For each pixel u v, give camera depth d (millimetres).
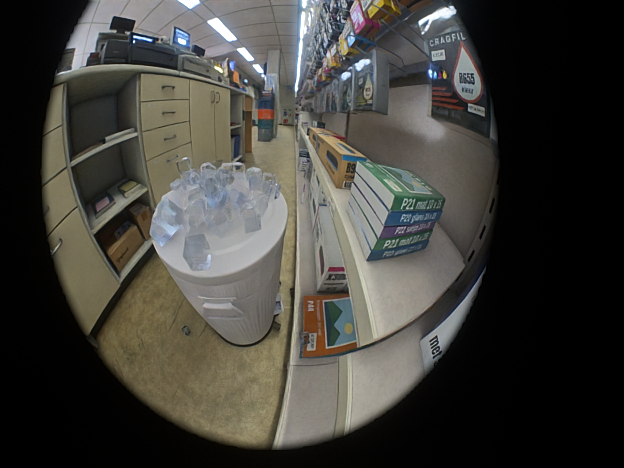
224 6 1495
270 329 408
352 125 823
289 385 138
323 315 335
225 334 260
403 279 88
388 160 427
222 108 1422
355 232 184
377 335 50
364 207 167
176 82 695
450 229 86
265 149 3148
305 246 675
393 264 114
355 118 770
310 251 643
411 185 120
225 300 163
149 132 559
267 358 292
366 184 169
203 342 304
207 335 340
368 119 598
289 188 1591
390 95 377
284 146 3514
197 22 1751
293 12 1749
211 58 3924
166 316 336
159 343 197
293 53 3778
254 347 334
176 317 357
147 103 502
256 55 4107
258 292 201
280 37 2820
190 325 353
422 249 109
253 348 329
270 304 275
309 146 749
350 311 321
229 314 187
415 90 222
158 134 634
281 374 226
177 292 476
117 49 185
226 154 1666
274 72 3846
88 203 265
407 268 98
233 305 177
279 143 3819
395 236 114
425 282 62
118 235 398
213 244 172
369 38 271
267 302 250
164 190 725
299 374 170
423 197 91
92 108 244
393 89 349
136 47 289
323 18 650
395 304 68
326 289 432
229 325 211
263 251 180
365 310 83
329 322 306
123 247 383
